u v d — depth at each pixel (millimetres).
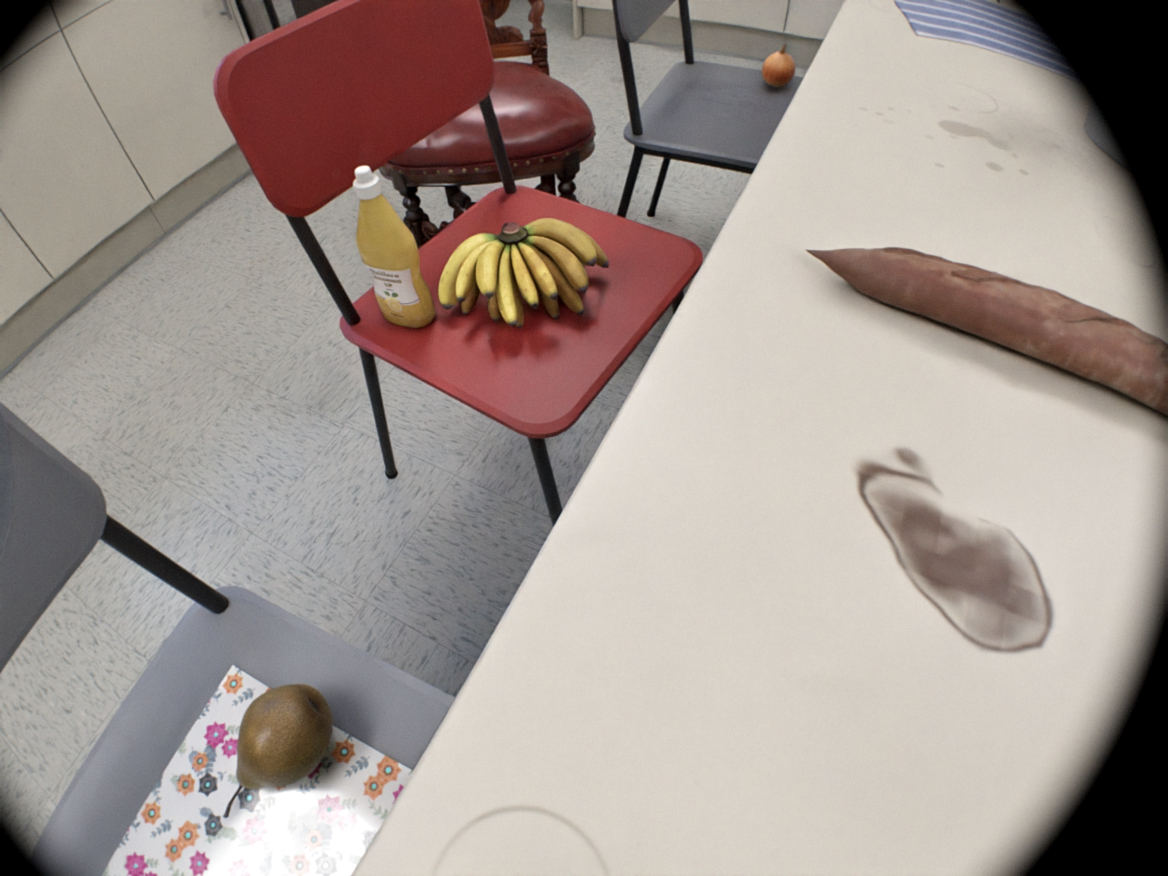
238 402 1352
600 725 226
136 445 1302
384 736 493
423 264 876
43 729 924
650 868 195
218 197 1945
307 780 472
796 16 2010
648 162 1823
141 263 1753
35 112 1269
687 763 215
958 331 333
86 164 1456
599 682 236
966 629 233
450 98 790
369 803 459
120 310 1618
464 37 767
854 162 449
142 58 1466
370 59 670
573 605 256
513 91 1106
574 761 219
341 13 617
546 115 1092
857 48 594
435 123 786
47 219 1418
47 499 397
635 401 320
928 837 189
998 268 364
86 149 1439
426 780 219
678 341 344
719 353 336
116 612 1056
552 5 2854
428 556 1081
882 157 452
